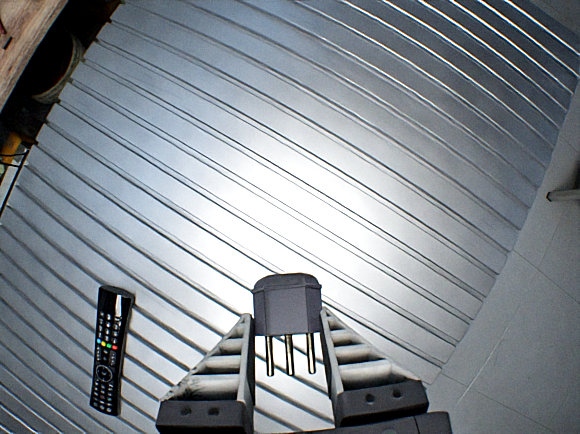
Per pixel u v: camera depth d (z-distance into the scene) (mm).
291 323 177
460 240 491
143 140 501
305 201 496
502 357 1276
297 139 496
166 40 499
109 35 501
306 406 510
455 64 489
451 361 1281
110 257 515
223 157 498
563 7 1256
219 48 497
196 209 500
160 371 503
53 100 950
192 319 501
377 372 146
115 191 502
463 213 491
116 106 514
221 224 499
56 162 505
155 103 500
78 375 506
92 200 503
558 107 493
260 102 497
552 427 1270
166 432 124
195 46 498
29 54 561
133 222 502
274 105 508
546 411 1271
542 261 1269
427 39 490
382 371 146
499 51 487
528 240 1271
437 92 491
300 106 495
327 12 493
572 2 1255
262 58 496
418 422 110
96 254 504
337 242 507
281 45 498
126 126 501
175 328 501
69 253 505
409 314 506
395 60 492
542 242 1269
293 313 179
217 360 155
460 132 490
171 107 512
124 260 503
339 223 495
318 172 495
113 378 486
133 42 501
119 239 503
